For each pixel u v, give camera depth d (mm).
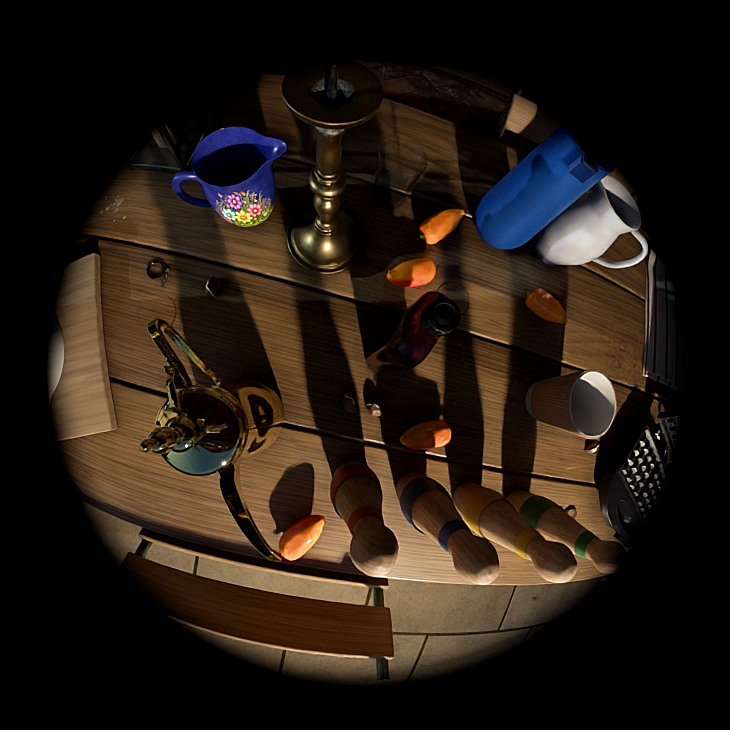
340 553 414
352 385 434
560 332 503
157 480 379
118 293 385
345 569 414
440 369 459
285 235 433
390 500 432
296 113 181
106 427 356
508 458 469
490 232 432
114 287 385
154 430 179
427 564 435
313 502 413
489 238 444
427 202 482
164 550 1025
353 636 358
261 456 406
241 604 355
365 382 438
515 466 470
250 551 393
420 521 324
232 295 414
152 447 167
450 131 496
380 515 271
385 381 443
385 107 478
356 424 431
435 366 458
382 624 384
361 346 440
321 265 416
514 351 483
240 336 412
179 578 354
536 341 492
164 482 380
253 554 394
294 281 432
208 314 407
